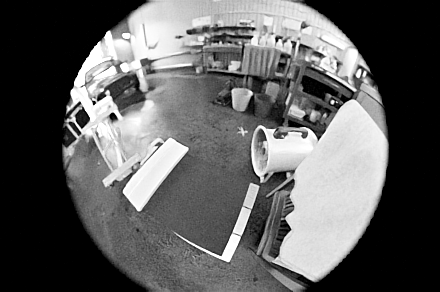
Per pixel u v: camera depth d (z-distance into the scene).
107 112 0.652
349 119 0.109
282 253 0.139
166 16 1.845
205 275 0.372
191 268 0.397
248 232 0.578
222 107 1.535
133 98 1.981
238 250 0.498
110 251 0.293
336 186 0.112
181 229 0.236
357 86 0.606
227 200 0.301
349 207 0.065
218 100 1.683
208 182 0.337
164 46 2.925
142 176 0.307
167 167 0.349
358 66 0.957
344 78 0.558
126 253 0.346
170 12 1.707
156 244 0.467
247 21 1.588
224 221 0.260
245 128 1.239
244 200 0.302
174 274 0.345
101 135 1.129
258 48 0.999
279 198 0.538
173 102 1.657
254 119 1.368
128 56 3.360
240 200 0.301
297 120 1.100
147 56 3.485
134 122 1.313
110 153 0.917
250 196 0.337
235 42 2.139
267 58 1.056
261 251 0.365
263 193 0.761
